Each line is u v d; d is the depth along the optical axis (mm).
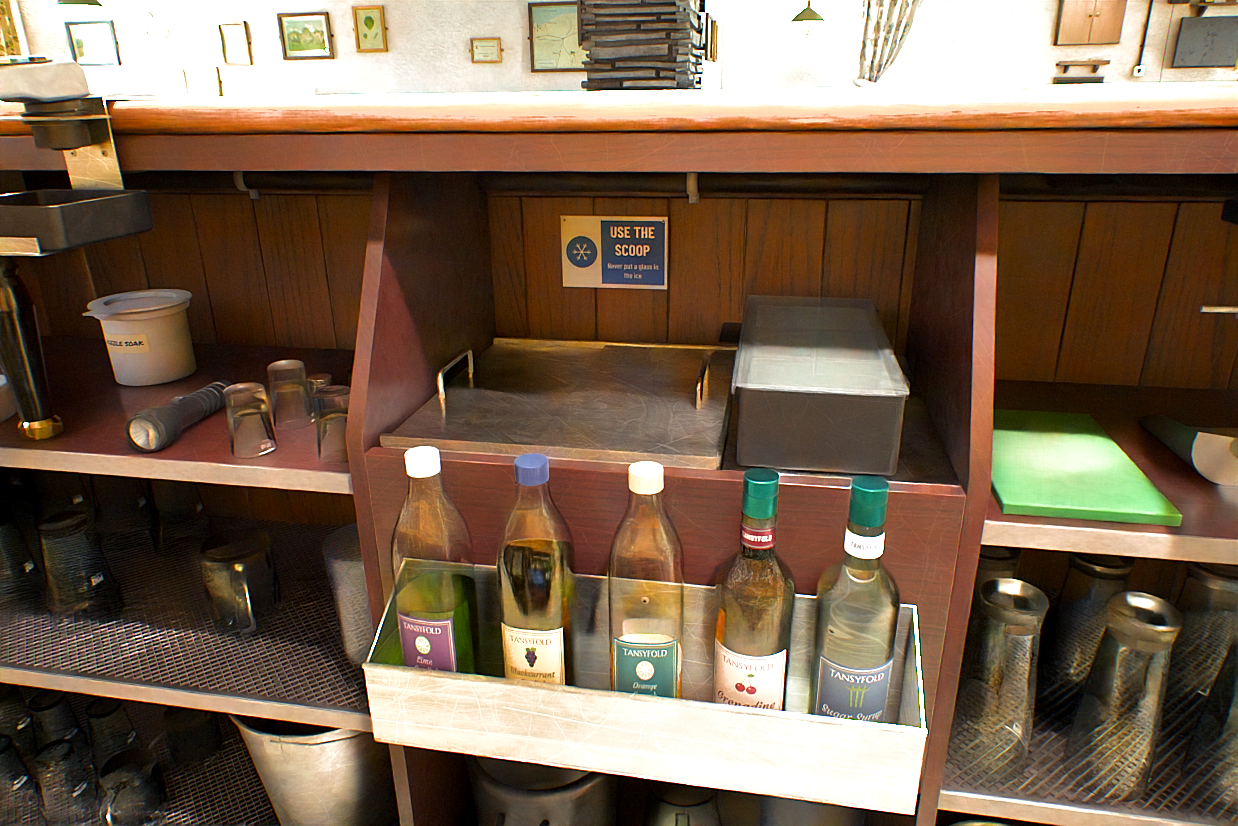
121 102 819
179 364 1159
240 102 793
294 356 1259
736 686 751
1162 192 975
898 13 8122
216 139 812
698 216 1117
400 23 6718
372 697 817
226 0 6915
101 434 979
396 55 6814
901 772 729
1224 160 658
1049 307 1073
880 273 1098
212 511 1456
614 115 726
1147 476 835
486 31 6613
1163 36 7694
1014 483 799
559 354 1147
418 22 6689
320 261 1246
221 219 1252
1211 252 1015
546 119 738
